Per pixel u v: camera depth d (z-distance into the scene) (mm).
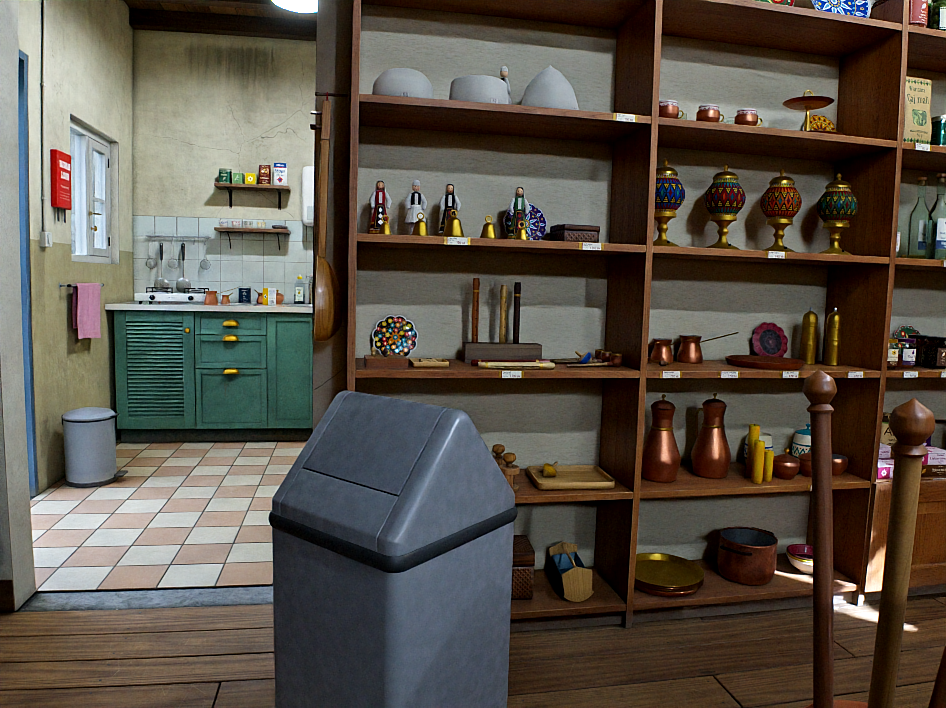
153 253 4684
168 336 4223
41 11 3124
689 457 2441
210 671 1817
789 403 2496
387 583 1123
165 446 4239
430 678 1208
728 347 2426
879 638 775
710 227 2367
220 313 4264
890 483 2238
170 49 4571
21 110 3006
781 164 2394
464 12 2130
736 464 2444
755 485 2181
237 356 4317
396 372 1915
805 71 2376
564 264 2283
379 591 1135
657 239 2168
